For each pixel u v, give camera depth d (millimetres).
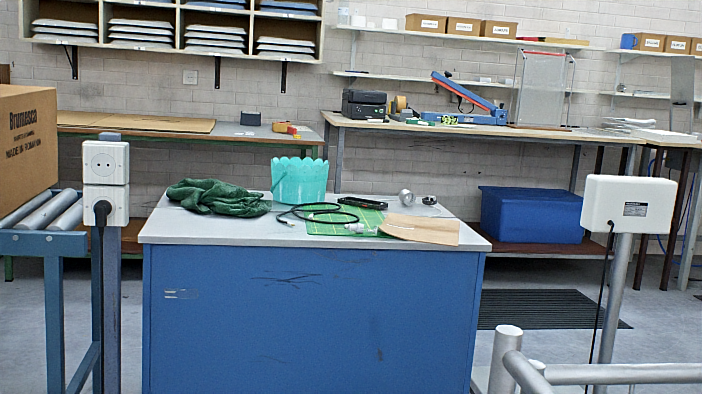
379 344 1679
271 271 1588
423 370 1717
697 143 3625
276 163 2039
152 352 1583
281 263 1587
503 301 3386
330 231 1656
